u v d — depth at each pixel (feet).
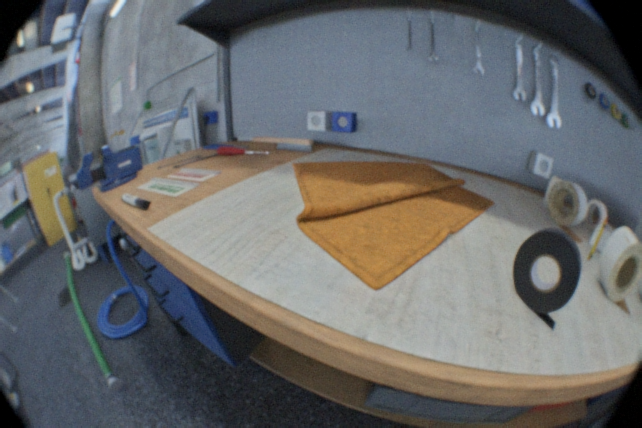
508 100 1.420
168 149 4.008
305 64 2.288
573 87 0.775
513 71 1.218
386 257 0.703
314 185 1.299
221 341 1.778
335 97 2.355
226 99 3.009
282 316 0.524
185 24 1.700
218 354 2.056
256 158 2.077
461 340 0.417
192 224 0.919
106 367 1.986
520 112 1.398
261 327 0.588
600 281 0.393
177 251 0.746
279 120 2.841
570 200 1.427
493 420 1.188
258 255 0.735
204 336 1.909
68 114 14.780
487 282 0.580
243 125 3.154
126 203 1.193
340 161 1.847
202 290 0.693
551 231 0.376
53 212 4.945
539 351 0.307
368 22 1.703
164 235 0.832
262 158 2.066
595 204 0.789
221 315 1.724
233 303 0.601
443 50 1.526
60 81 16.772
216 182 1.454
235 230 0.876
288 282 0.626
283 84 2.677
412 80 1.867
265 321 0.553
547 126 1.256
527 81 1.231
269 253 0.746
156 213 1.038
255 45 2.396
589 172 1.045
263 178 1.475
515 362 0.314
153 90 4.064
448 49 1.492
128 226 0.977
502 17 0.953
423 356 0.399
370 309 0.535
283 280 0.632
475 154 1.898
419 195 1.196
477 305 0.505
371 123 2.321
